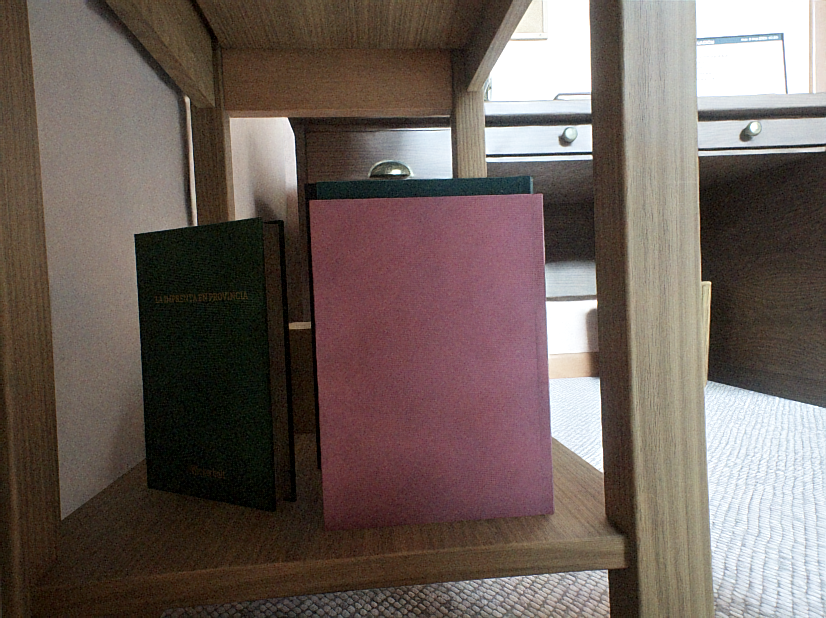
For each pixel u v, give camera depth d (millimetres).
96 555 356
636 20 333
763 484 960
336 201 368
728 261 1830
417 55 872
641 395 338
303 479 482
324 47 836
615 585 373
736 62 1996
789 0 2215
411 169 1341
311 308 505
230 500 432
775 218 1624
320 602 642
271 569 332
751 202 1717
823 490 926
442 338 376
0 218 307
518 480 383
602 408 378
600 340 376
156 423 471
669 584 342
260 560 337
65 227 494
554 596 634
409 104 872
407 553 339
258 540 365
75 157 518
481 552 342
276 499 421
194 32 746
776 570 678
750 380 1774
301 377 646
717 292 1892
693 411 341
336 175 1326
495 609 613
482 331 379
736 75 1993
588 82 2155
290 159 2065
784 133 1423
